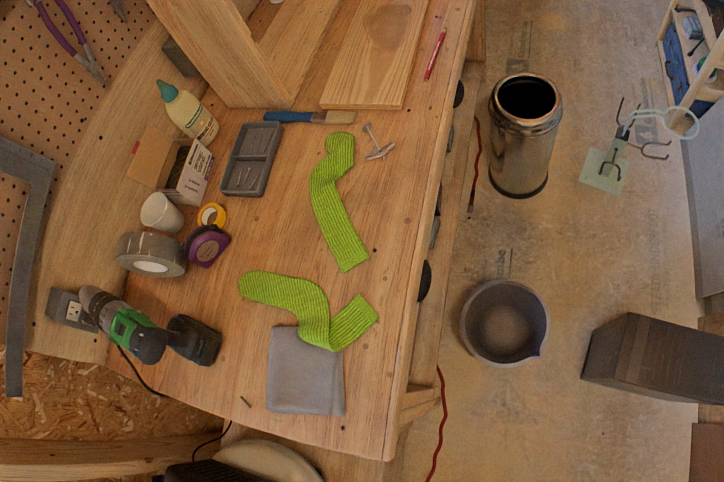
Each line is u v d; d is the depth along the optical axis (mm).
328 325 601
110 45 519
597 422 1335
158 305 613
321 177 726
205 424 1034
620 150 1552
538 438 1312
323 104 787
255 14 954
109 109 554
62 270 465
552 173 1765
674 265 1591
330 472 900
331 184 707
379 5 919
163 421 842
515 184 1605
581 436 1313
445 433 1317
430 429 1322
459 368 1418
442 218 1466
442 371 1412
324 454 920
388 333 614
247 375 573
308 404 554
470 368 1419
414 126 781
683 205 1708
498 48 2091
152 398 813
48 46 379
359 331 610
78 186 500
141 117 644
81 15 432
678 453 1273
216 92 756
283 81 814
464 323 1218
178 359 574
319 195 705
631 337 1028
